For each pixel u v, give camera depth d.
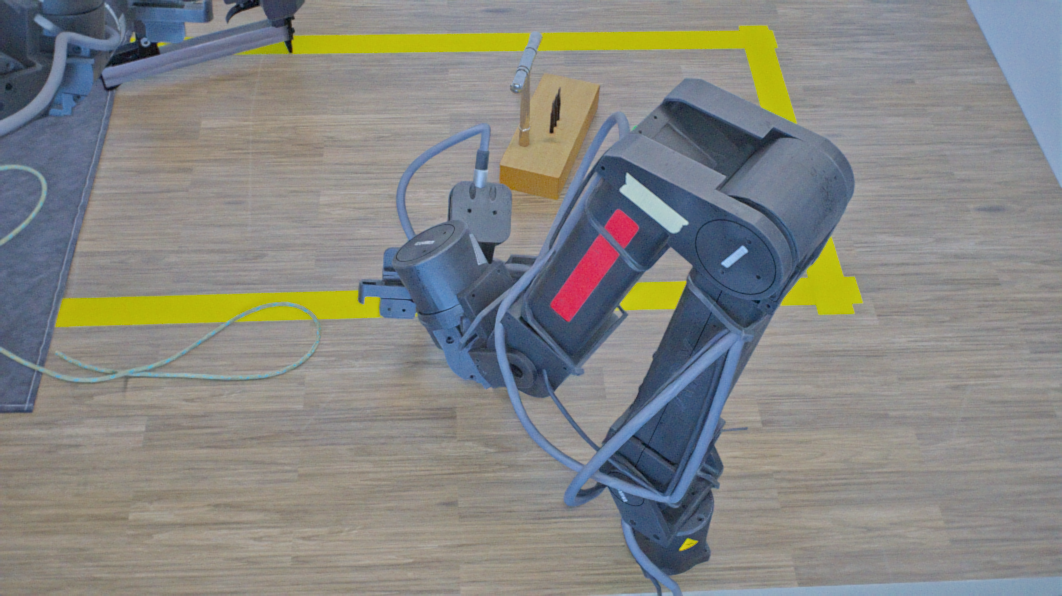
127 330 1.085
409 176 0.948
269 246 1.159
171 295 1.114
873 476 1.005
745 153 0.710
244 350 1.074
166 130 1.265
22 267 1.126
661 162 0.661
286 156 1.244
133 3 0.921
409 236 0.950
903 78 1.360
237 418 1.025
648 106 1.314
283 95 1.308
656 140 0.695
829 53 1.386
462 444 1.014
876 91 1.343
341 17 1.404
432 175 1.231
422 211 1.197
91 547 0.940
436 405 1.040
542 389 0.874
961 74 1.368
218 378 1.050
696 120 0.721
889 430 1.037
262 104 1.297
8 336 1.071
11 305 1.095
